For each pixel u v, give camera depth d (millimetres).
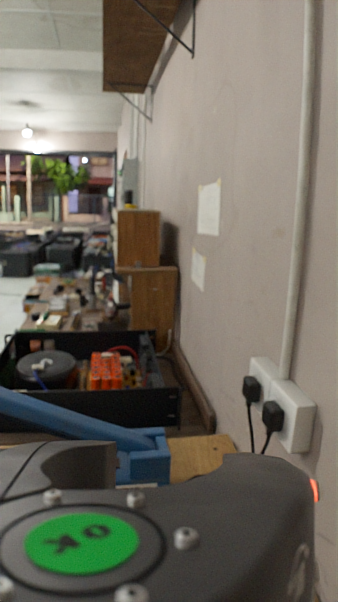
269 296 680
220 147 970
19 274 6250
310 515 67
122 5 1334
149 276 1450
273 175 664
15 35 3351
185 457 776
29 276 6346
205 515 60
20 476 75
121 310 2098
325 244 503
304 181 533
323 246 508
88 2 2766
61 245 7299
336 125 472
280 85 627
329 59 480
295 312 568
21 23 3106
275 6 630
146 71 2074
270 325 674
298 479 78
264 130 698
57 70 3823
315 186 527
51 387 1062
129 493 69
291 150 596
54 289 2395
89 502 64
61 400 936
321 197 512
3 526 53
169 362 1425
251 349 760
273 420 533
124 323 1567
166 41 1807
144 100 2672
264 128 698
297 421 509
